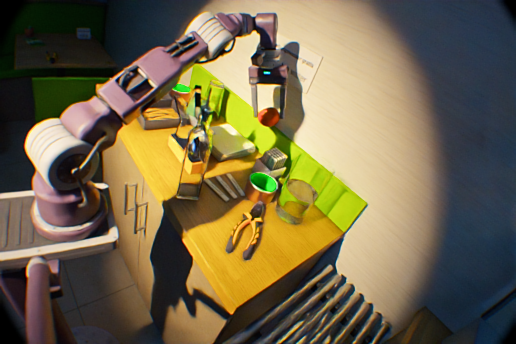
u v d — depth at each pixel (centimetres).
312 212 80.6
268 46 67.9
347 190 74.8
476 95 49.9
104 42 229.1
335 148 77.4
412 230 65.3
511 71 43.9
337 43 70.5
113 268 132.0
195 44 45.3
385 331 67.3
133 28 171.8
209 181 74.5
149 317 119.9
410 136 61.7
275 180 85.5
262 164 81.8
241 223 64.7
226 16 50.2
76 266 124.8
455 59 51.3
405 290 69.1
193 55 44.9
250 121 99.1
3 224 36.8
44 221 38.2
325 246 71.7
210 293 60.6
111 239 43.3
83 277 122.1
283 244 66.1
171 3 129.5
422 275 65.0
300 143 86.5
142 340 110.6
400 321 71.5
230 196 73.5
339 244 82.8
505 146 47.6
